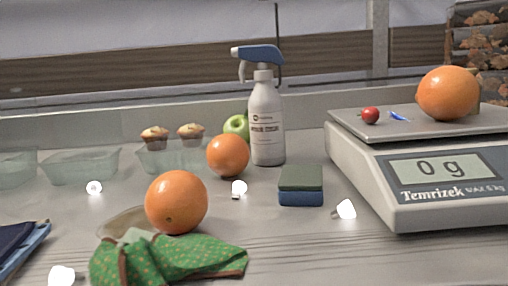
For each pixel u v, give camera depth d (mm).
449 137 492
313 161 680
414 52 977
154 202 405
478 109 529
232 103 950
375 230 412
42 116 948
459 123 485
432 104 484
